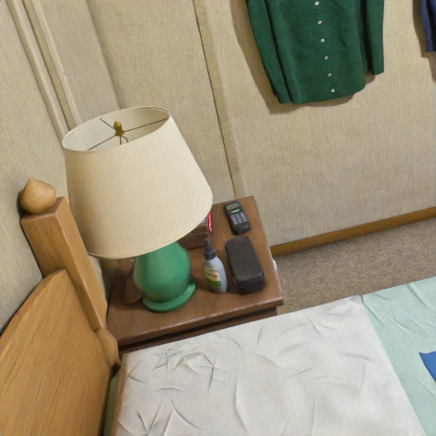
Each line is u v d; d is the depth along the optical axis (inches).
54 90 40.25
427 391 30.66
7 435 20.07
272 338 30.59
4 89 30.63
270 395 26.32
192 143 70.03
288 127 71.84
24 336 23.26
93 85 53.85
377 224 81.68
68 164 32.64
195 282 41.39
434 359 32.61
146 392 28.66
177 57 64.77
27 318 23.94
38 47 38.62
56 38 43.92
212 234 48.57
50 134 37.08
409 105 74.13
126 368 32.05
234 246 43.15
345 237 81.52
